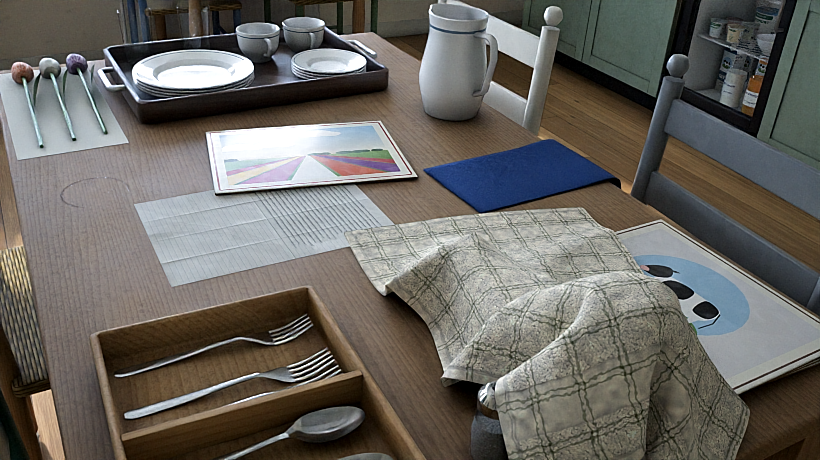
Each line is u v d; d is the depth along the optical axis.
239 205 1.031
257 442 0.648
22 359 1.181
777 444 0.715
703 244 1.009
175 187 1.066
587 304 0.618
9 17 3.347
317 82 1.356
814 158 2.769
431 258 0.815
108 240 0.939
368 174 1.120
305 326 0.805
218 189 1.055
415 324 0.828
